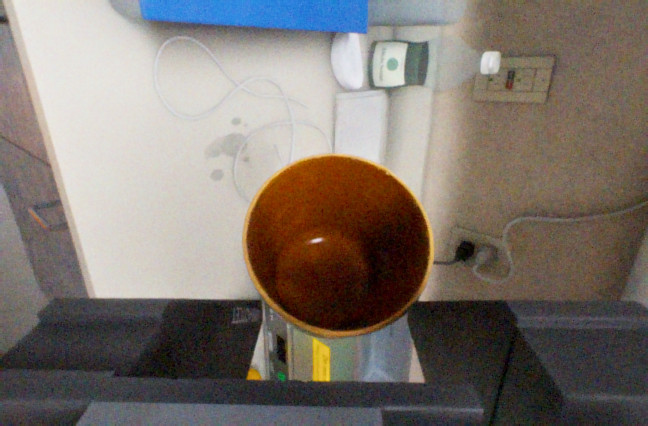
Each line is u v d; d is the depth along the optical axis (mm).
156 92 357
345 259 209
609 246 549
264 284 146
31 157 518
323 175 169
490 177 640
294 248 209
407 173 729
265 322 554
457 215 702
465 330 87
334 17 403
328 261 208
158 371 65
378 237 190
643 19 458
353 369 440
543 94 548
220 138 428
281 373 560
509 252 612
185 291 442
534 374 58
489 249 661
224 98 420
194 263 443
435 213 733
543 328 62
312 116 547
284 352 539
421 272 139
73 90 304
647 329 61
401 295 147
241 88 435
